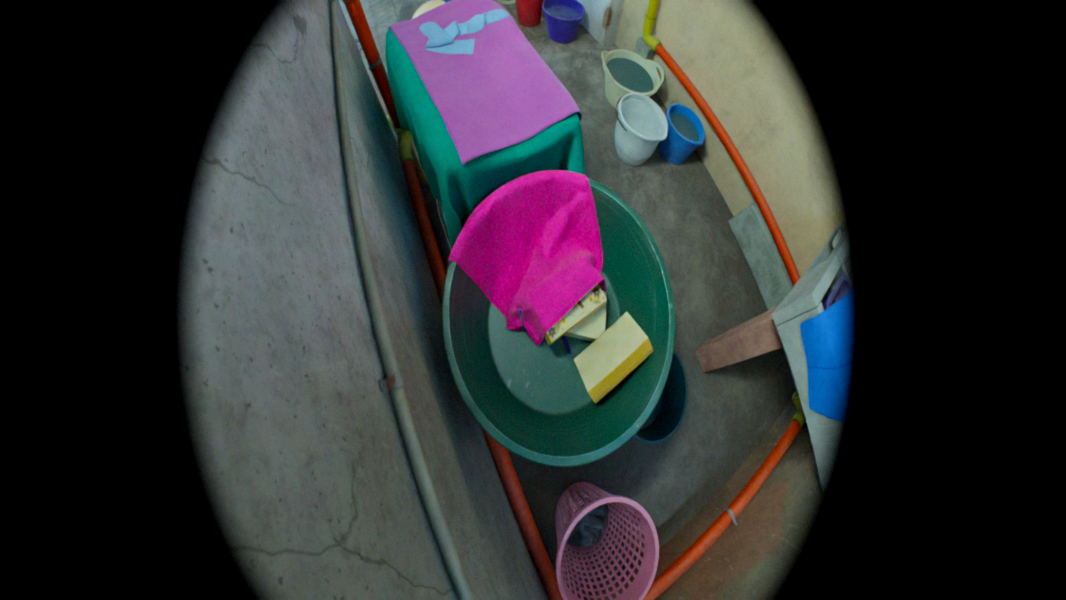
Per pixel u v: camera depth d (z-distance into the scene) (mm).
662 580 853
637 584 761
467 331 673
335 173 389
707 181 1604
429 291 955
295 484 143
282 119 243
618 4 1626
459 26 824
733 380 1312
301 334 207
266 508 112
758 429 1239
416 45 759
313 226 279
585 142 1669
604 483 1234
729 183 1481
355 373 285
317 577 126
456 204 794
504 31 814
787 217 1129
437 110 665
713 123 1359
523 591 606
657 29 1480
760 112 1063
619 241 716
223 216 134
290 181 244
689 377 1329
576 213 736
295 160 263
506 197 678
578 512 799
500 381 731
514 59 769
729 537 862
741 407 1275
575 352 753
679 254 1485
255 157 183
